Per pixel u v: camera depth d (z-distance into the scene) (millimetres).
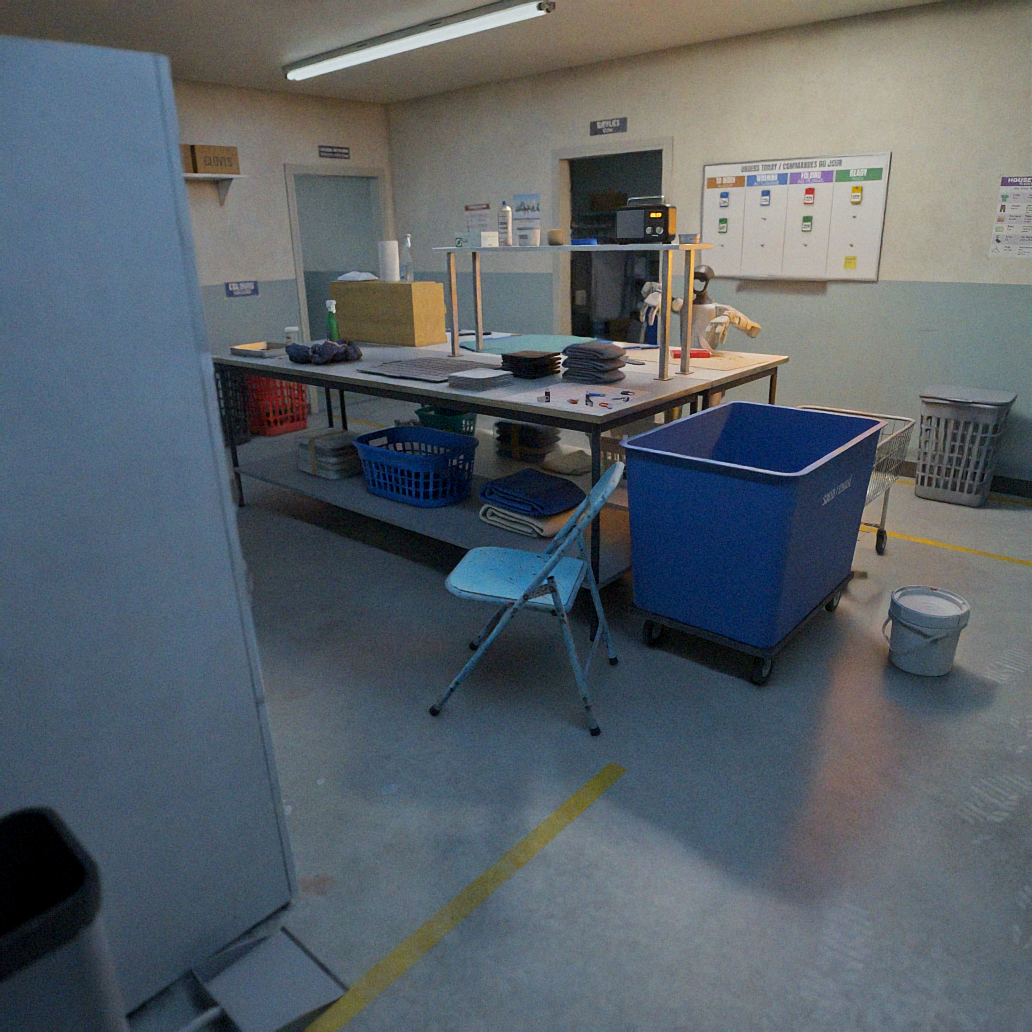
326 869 1894
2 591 1182
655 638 2899
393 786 2185
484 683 2686
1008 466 4391
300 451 4336
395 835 2002
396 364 3672
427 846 1963
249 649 1557
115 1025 1161
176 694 1452
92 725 1337
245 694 1572
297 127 6256
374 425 6470
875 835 1948
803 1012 1500
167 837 1497
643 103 5257
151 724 1424
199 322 1338
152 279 1260
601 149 5558
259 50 4761
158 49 4606
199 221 5813
